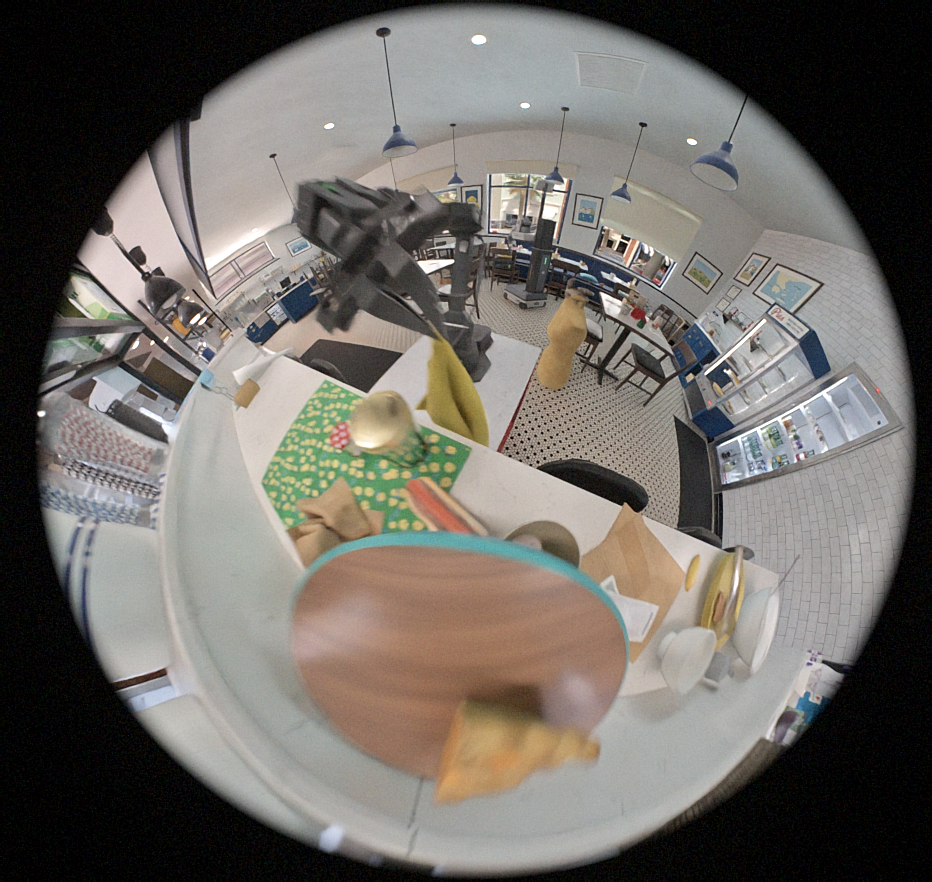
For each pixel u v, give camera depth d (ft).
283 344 7.697
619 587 0.525
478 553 0.253
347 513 0.651
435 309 0.360
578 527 0.707
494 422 1.496
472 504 0.771
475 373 1.688
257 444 0.899
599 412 4.499
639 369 3.699
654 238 2.786
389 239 0.222
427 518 0.656
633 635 0.382
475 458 0.858
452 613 0.207
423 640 0.179
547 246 4.009
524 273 8.121
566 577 0.227
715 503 2.861
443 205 0.179
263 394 1.172
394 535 0.270
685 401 4.566
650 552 0.576
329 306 0.322
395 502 0.767
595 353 5.669
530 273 5.263
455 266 0.949
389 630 0.183
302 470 0.816
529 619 0.198
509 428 3.544
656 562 0.544
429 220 0.209
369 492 0.782
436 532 0.303
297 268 8.077
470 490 0.796
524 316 6.577
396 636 0.178
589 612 0.191
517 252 5.851
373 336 6.234
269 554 0.460
